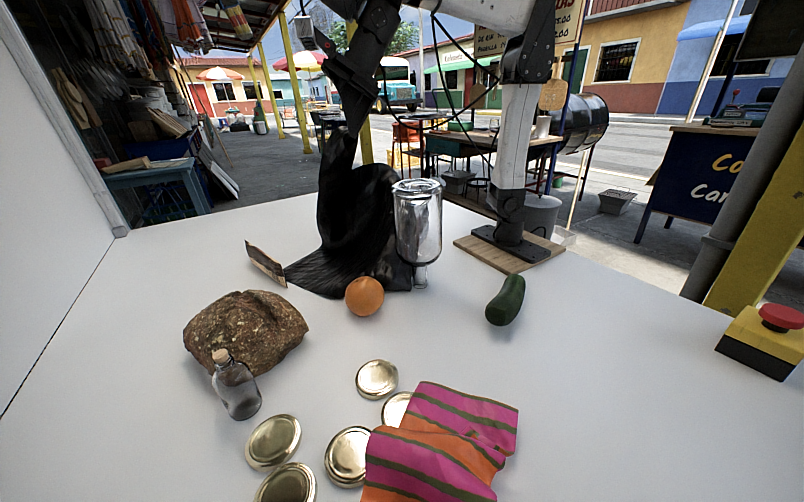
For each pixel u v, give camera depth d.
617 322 0.491
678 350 0.435
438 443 0.288
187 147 3.358
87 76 2.942
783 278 1.896
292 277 0.655
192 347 0.422
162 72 10.051
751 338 0.393
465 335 0.481
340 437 0.337
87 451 0.346
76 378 0.440
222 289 0.630
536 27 0.481
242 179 4.910
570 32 2.016
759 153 0.960
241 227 0.930
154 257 0.776
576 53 2.038
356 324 0.515
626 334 0.467
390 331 0.496
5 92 0.625
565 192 3.578
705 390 0.378
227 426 0.365
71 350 0.491
